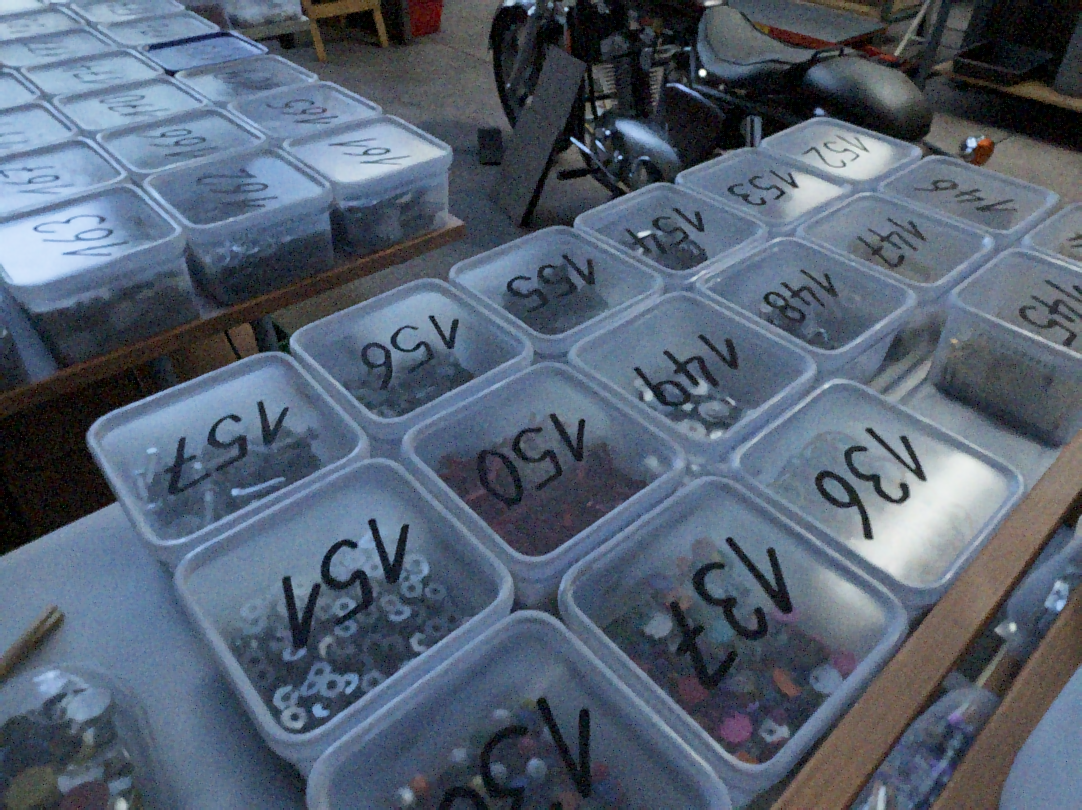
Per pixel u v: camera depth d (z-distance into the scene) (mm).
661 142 2276
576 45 2508
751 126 1802
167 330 945
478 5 5051
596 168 2508
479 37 4491
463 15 4855
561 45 2746
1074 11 3498
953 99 3824
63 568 695
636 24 4770
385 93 3737
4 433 1288
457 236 1178
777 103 1935
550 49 2608
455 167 3092
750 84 1768
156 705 598
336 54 4194
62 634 644
